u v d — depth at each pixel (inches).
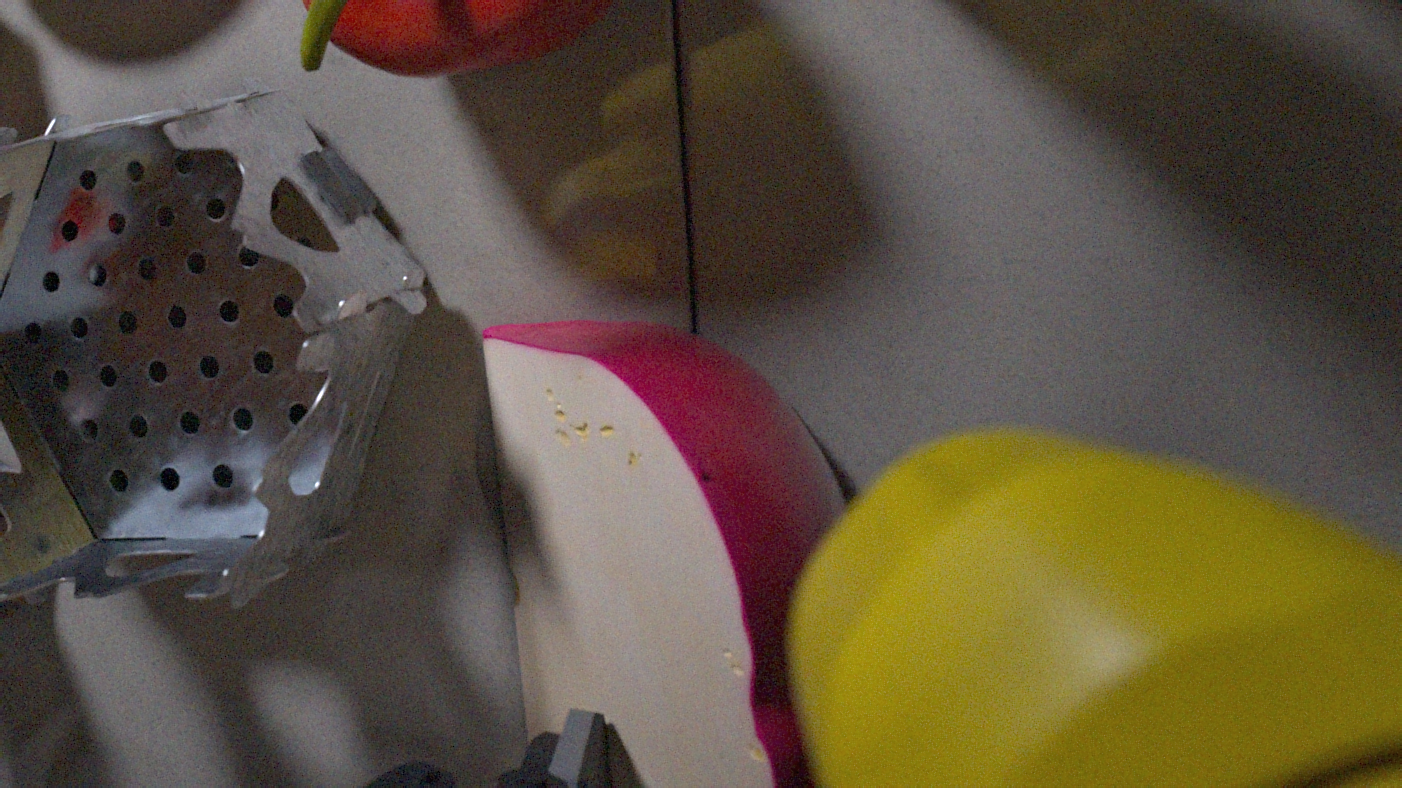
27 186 10.04
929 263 7.85
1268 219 7.12
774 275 8.24
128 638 9.87
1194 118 7.37
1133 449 7.20
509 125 9.27
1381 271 6.85
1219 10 7.42
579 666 7.67
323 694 9.07
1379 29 7.06
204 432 9.23
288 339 9.07
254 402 9.09
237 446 9.09
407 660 8.85
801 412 8.01
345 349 7.78
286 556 8.08
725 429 6.90
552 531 8.00
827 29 8.39
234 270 9.38
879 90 8.17
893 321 7.88
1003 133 7.80
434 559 8.90
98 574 8.02
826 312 8.06
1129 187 7.45
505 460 8.67
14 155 9.50
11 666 10.31
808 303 8.12
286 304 9.52
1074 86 7.68
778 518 6.52
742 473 6.64
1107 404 7.29
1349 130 7.03
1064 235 7.55
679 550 6.62
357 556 9.16
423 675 8.78
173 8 10.85
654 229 8.65
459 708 8.62
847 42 8.32
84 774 9.82
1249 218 7.16
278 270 9.21
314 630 9.20
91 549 9.07
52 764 9.96
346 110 9.90
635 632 7.05
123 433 9.54
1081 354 7.40
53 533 8.94
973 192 7.82
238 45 10.48
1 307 10.30
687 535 6.55
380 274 8.61
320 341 7.25
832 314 8.04
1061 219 7.57
